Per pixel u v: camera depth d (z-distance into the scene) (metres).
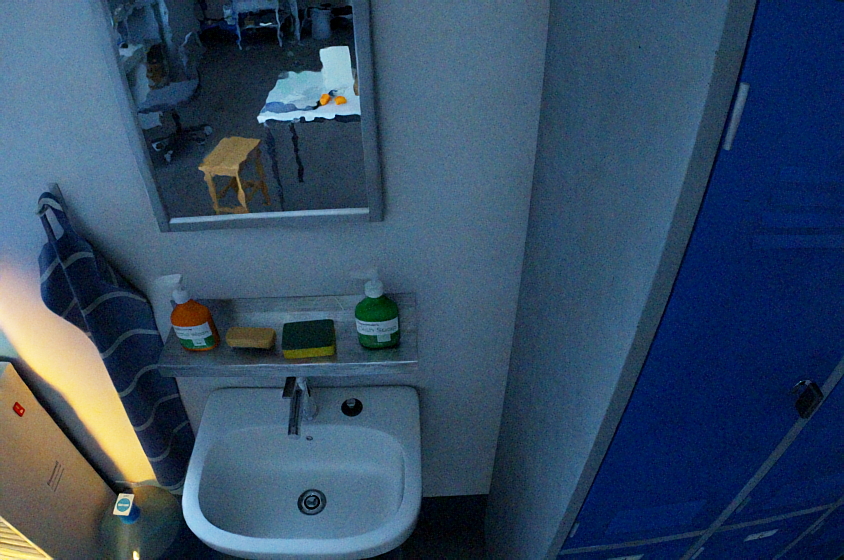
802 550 1.010
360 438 1.168
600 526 0.765
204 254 0.964
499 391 1.264
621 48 0.463
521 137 0.838
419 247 0.976
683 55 0.349
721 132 0.344
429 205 0.917
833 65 0.307
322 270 1.001
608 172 0.526
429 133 0.829
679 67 0.358
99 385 1.214
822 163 0.360
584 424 0.632
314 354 0.970
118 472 1.503
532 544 0.939
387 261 0.994
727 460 0.658
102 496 1.456
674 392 0.541
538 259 0.867
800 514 0.843
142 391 1.131
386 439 1.143
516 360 1.094
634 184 0.462
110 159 0.821
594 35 0.531
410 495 1.020
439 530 1.786
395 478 1.163
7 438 1.067
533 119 0.818
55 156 0.807
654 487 0.689
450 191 0.901
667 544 0.852
